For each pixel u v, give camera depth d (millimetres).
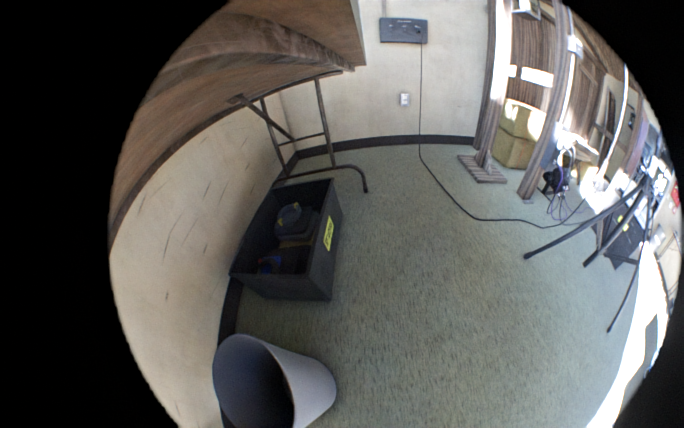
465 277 708
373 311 633
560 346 441
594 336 394
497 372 447
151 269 144
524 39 532
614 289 505
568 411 199
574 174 1364
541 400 311
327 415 366
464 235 851
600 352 316
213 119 344
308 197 846
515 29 472
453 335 562
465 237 843
